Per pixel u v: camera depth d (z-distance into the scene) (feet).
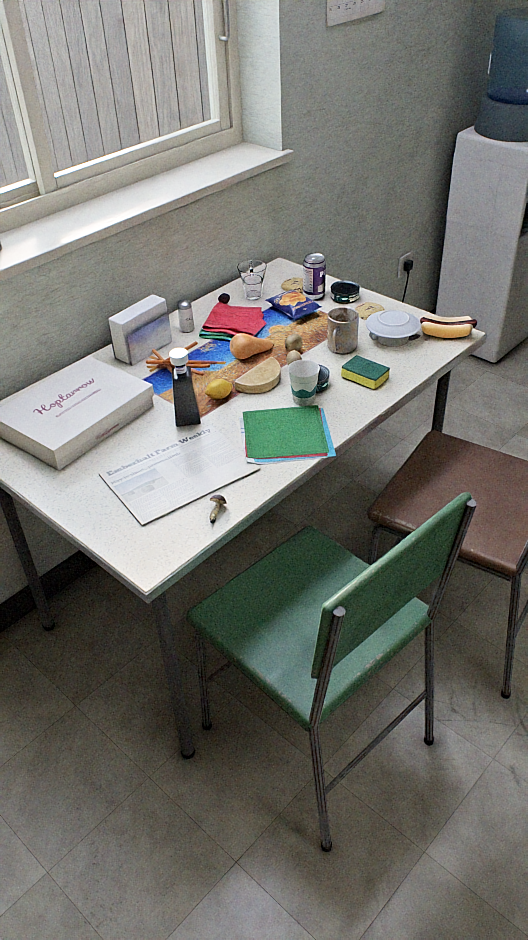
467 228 9.929
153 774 6.316
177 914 5.501
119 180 6.939
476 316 10.509
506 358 10.872
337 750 6.418
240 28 7.175
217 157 7.511
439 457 6.825
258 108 7.505
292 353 6.350
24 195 6.474
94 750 6.500
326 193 8.365
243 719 6.671
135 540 4.978
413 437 9.581
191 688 6.929
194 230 7.157
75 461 5.620
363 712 6.680
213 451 5.618
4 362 6.228
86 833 5.967
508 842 5.798
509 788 6.116
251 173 7.290
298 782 6.218
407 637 5.395
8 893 5.652
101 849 5.869
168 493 5.285
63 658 7.230
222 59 7.264
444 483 6.559
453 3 8.605
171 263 7.119
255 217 7.694
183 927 5.435
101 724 6.685
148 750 6.481
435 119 9.310
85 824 6.021
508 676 6.559
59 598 7.794
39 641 7.392
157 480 5.393
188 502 5.212
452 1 8.577
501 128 9.005
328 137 7.999
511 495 6.415
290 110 7.422
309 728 4.956
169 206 6.720
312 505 8.706
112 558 4.863
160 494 5.280
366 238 9.295
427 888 5.572
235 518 5.100
